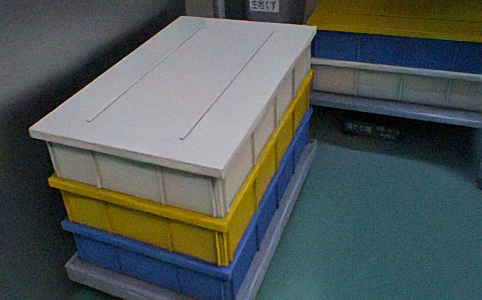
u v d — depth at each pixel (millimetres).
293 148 1084
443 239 1139
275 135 935
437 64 1259
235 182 780
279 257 1130
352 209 1250
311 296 1030
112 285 925
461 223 1179
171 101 858
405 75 1307
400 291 1024
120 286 912
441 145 1461
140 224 837
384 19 1312
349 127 1560
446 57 1241
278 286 1059
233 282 823
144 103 860
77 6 966
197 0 1559
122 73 977
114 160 785
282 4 1419
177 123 791
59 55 937
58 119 833
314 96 1425
